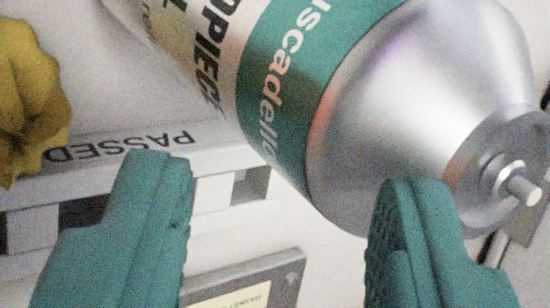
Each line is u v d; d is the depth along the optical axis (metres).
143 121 0.306
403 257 0.094
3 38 0.230
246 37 0.156
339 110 0.132
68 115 0.236
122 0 0.215
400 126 0.130
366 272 0.122
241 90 0.159
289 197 0.392
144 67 0.292
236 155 0.309
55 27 0.260
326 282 0.461
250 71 0.155
